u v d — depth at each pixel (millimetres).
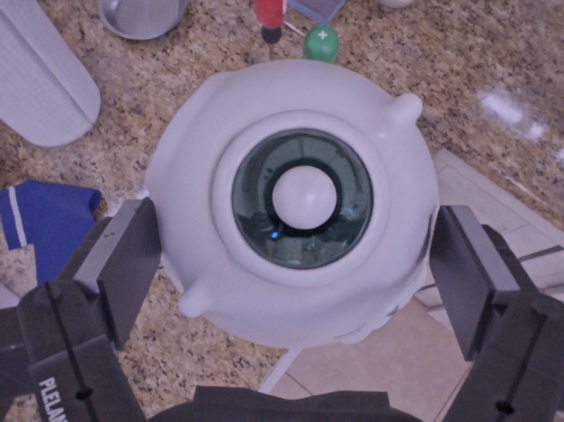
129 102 597
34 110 490
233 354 515
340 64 616
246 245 98
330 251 95
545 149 586
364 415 67
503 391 63
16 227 547
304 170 83
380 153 109
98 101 588
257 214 93
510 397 62
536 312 82
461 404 61
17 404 498
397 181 111
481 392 63
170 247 122
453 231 112
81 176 569
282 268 98
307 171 83
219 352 516
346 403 69
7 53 409
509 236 701
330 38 402
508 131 592
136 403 62
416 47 624
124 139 583
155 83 605
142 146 581
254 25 631
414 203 113
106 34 625
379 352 1392
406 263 116
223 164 99
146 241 121
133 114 593
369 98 115
